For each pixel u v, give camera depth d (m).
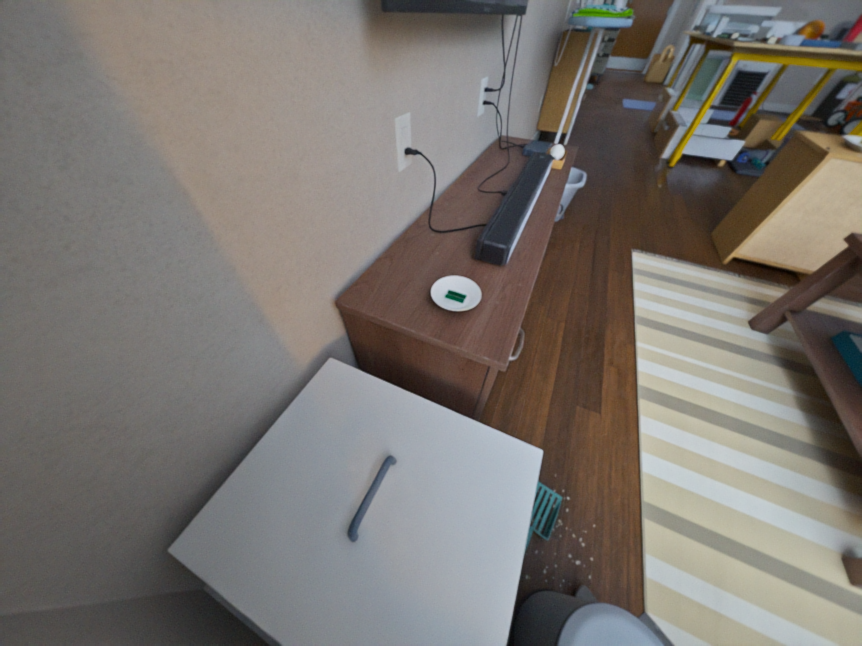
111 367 0.309
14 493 0.270
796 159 1.245
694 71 2.635
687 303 1.278
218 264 0.380
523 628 0.542
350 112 0.504
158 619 0.414
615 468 0.813
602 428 0.892
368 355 0.738
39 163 0.222
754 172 2.345
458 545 0.413
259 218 0.413
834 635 0.588
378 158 0.623
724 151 2.446
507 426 0.891
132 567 0.408
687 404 0.945
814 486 0.782
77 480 0.314
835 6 3.397
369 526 0.426
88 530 0.340
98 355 0.296
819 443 0.863
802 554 0.680
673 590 0.636
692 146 2.511
